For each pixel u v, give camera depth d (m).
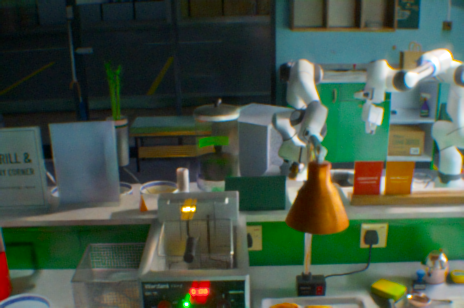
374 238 1.962
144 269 1.493
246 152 3.810
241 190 1.958
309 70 2.712
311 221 1.512
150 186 2.565
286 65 2.822
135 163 5.740
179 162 5.728
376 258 2.027
